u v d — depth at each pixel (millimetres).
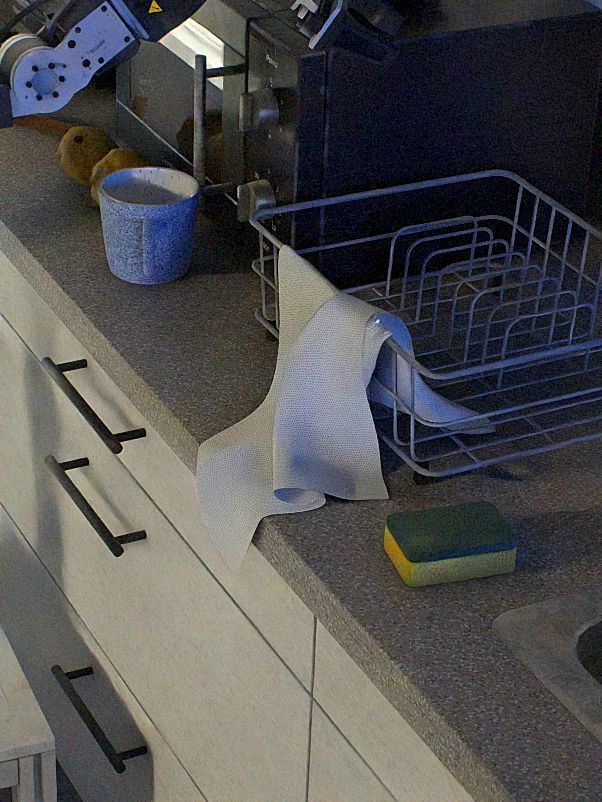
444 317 1976
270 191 2005
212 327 1985
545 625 1562
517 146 2068
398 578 1615
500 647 1539
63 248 2132
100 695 2342
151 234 1990
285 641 1804
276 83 1954
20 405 2401
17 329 2351
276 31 1955
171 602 2057
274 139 1983
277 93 1957
